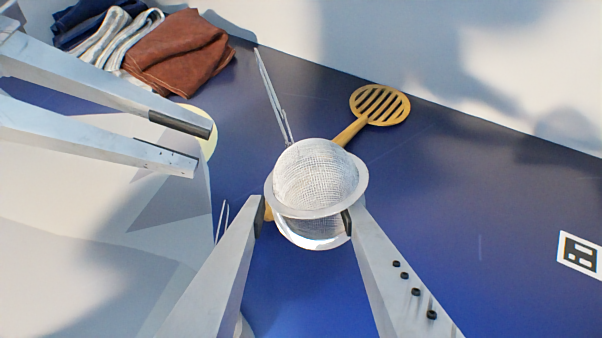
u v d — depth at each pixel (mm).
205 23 537
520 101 416
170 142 451
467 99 453
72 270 343
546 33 349
